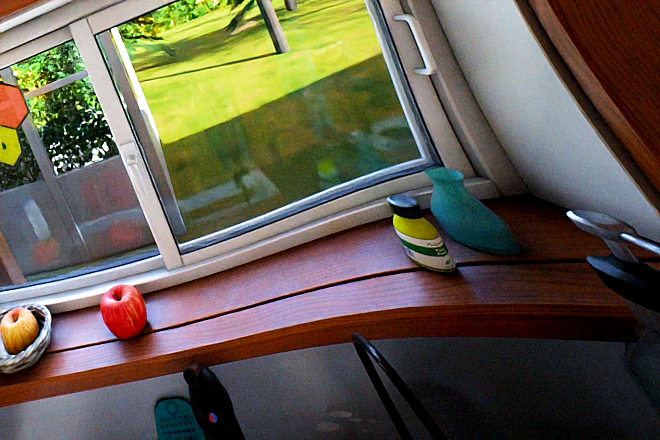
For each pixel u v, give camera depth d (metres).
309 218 0.521
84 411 0.499
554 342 0.394
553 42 0.374
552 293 0.363
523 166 0.449
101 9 0.579
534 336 0.356
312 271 0.458
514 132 0.438
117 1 0.550
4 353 0.528
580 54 0.363
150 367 0.428
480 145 0.464
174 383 0.471
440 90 0.475
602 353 0.389
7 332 0.507
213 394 0.361
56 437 0.509
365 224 0.495
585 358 0.391
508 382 0.403
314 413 0.440
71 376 0.451
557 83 0.382
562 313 0.352
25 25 0.569
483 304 0.364
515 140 0.442
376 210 0.491
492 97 0.441
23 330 0.507
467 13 0.424
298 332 0.393
